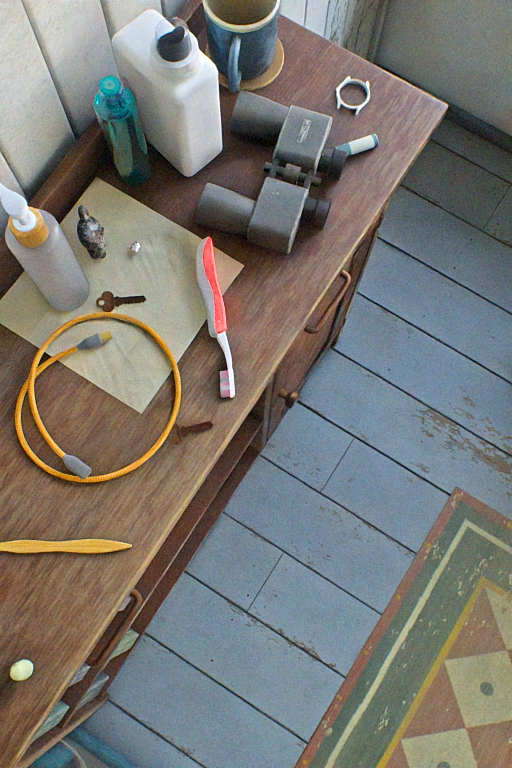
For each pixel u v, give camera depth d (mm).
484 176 1868
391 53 1835
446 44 1712
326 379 1738
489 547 1647
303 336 1179
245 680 1578
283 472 1684
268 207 828
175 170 885
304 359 1392
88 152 848
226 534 1650
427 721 1560
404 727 1557
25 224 683
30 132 782
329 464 1690
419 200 1850
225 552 1641
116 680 1575
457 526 1657
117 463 801
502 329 1771
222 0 873
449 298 1789
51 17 711
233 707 1565
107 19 797
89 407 815
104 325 836
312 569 1638
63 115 819
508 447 1703
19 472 797
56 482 795
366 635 1602
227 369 827
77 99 827
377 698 1570
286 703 1567
